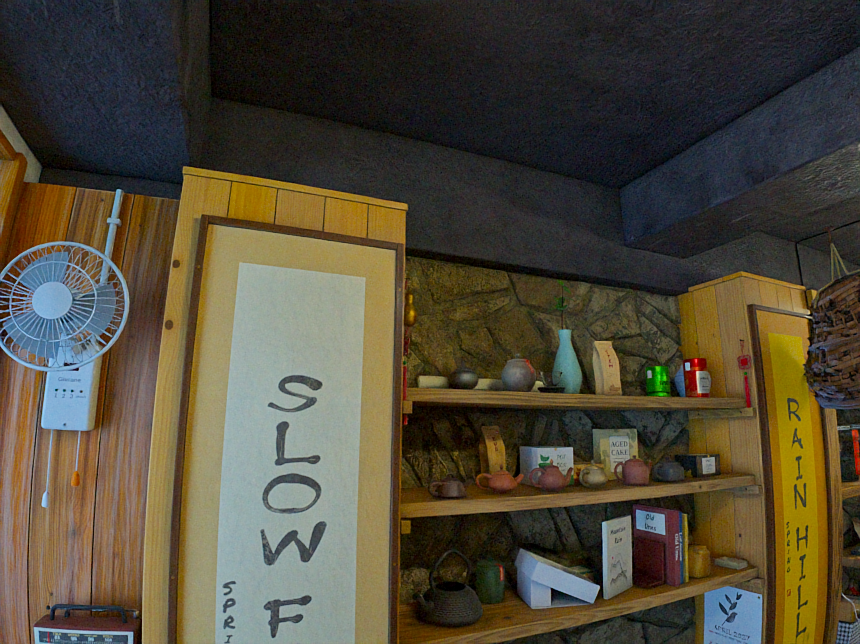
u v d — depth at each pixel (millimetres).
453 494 1136
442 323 1505
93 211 1043
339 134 1423
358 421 1030
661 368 1621
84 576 901
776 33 996
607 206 1779
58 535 899
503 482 1209
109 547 932
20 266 964
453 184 1539
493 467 1369
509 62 1177
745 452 1567
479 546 1406
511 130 1469
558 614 1174
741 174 1316
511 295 1627
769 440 1504
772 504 1458
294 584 919
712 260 1957
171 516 853
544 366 1602
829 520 1583
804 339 1714
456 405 1336
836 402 1378
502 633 1094
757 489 1483
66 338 803
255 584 893
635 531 1511
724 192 1370
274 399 975
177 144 1038
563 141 1519
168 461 890
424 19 1044
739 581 1411
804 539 1518
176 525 852
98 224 1043
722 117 1343
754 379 1565
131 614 919
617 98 1296
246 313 987
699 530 1700
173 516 854
